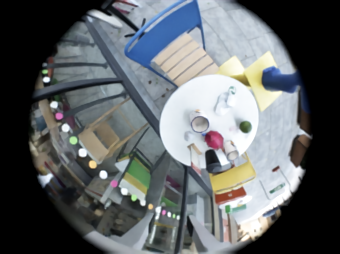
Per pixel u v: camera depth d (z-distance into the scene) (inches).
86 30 25.21
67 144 42.91
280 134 37.98
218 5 14.60
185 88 14.86
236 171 24.52
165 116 17.97
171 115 17.65
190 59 20.26
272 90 12.89
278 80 9.11
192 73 22.03
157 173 47.37
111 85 45.71
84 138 21.25
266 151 46.97
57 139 15.05
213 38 26.60
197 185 77.09
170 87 41.99
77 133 49.78
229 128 16.58
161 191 34.32
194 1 5.15
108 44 33.06
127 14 22.72
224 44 26.80
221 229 40.58
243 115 14.73
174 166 67.43
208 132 16.40
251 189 75.17
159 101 46.22
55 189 87.90
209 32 25.38
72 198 115.44
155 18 7.18
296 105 24.30
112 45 33.47
